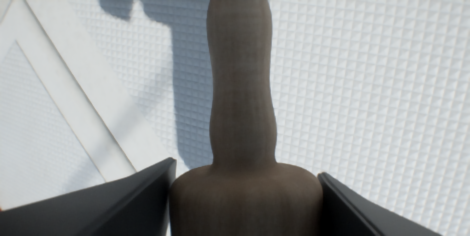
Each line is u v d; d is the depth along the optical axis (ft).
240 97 0.333
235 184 0.314
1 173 1.232
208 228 0.304
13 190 1.224
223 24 0.329
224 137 0.336
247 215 0.297
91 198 0.249
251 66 0.332
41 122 1.045
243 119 0.331
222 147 0.339
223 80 0.338
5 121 1.133
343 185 0.341
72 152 1.015
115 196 0.258
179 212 0.324
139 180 0.301
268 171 0.338
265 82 0.342
